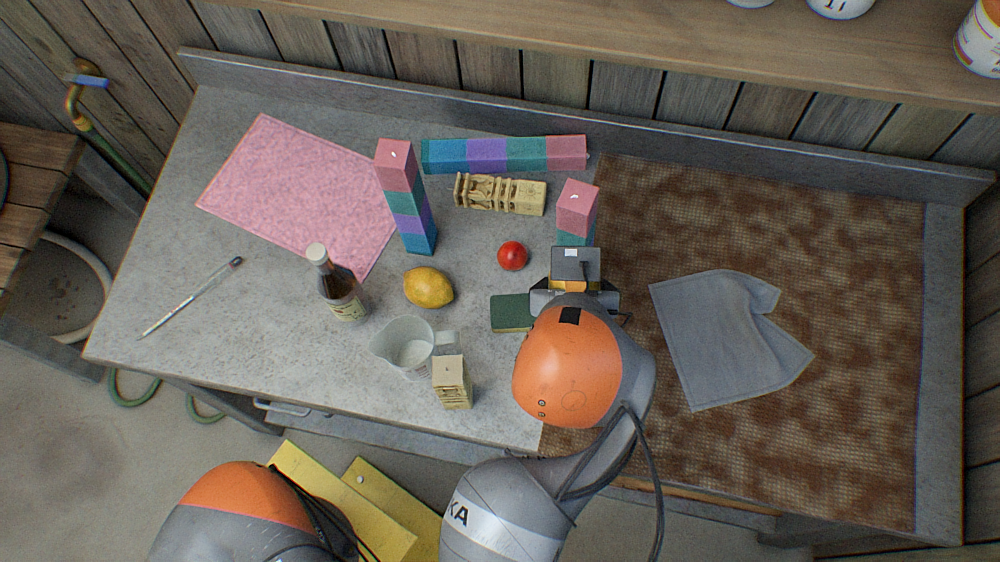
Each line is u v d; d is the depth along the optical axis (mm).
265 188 1502
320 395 1347
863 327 1341
